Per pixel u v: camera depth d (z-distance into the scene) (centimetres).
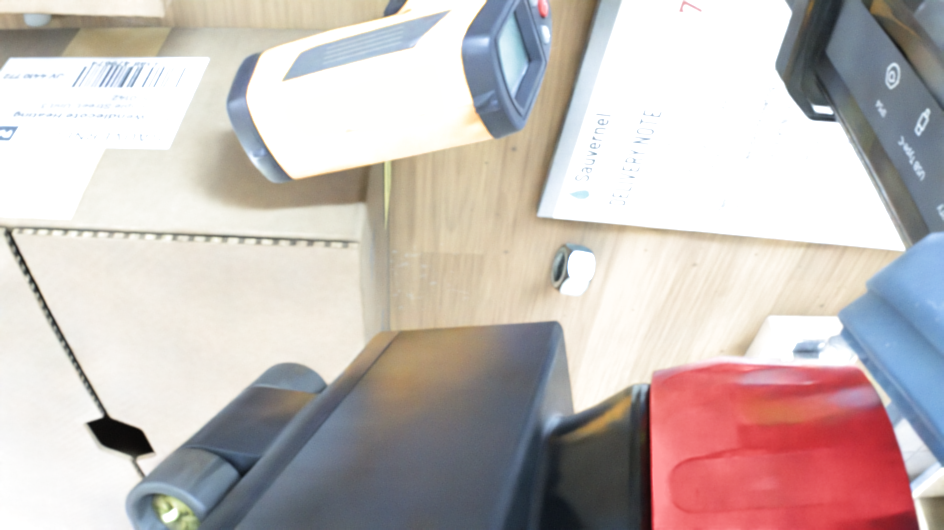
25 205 28.3
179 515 7.4
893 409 231.1
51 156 30.5
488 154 45.2
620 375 62.7
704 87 40.8
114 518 48.3
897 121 15.6
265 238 28.5
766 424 6.7
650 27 38.1
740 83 40.6
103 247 28.1
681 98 41.4
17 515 49.1
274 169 26.0
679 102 41.6
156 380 35.0
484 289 54.2
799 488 6.1
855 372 7.6
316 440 7.9
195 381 35.0
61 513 48.2
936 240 5.4
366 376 9.5
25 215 28.0
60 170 29.9
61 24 37.7
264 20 38.2
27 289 30.0
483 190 47.3
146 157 30.8
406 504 6.5
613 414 7.8
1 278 29.5
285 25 38.5
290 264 29.0
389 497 6.6
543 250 51.3
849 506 5.9
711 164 44.9
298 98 24.1
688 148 44.0
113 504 46.5
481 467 7.0
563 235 50.3
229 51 36.7
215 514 6.6
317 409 8.7
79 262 28.8
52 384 35.5
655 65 39.8
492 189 47.2
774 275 53.7
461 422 8.0
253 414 8.6
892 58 15.7
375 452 7.5
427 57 23.3
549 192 46.5
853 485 6.0
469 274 53.0
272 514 6.5
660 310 56.4
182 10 37.5
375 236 36.5
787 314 57.1
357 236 28.7
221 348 33.0
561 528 6.8
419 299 55.0
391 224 49.3
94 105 33.0
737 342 59.7
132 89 34.0
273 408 8.8
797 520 5.9
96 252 28.3
